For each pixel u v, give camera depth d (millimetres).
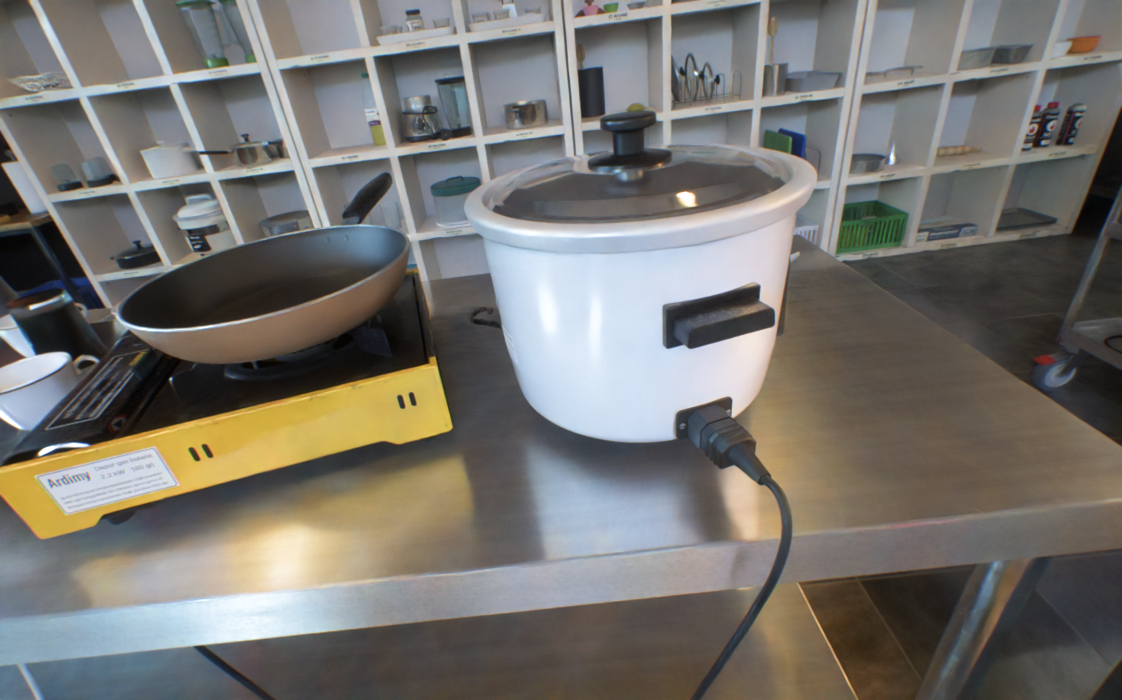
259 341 409
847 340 566
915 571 1177
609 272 337
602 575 374
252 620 387
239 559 402
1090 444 399
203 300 550
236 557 404
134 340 551
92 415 424
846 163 2436
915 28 2419
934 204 2870
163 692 937
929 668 554
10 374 607
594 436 427
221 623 387
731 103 2293
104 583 397
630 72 2501
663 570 374
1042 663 987
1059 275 2281
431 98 2529
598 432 420
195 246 2519
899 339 555
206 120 2353
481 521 406
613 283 340
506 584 376
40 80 2348
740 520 377
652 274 334
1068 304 2069
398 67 2459
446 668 914
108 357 521
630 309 348
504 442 486
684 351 366
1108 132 2405
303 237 612
